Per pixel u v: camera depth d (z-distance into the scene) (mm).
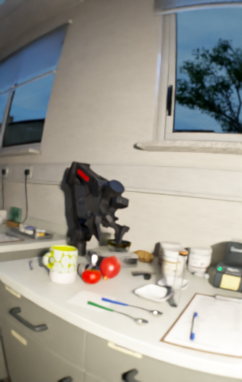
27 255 1098
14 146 2028
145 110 1266
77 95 1540
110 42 1426
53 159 1616
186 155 1141
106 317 497
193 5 1060
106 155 1384
